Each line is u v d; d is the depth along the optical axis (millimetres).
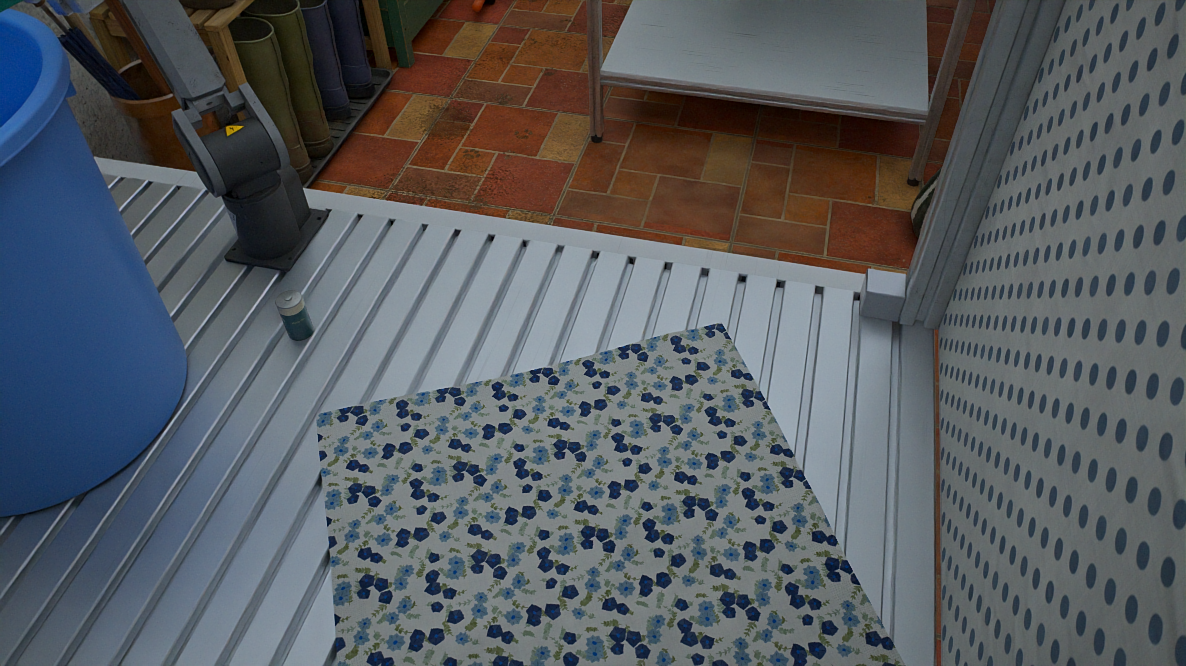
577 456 777
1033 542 498
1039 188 608
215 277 944
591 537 722
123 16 1598
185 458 783
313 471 771
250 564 710
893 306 867
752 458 772
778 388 827
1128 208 444
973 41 2753
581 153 2378
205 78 867
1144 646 348
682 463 770
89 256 671
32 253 616
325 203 1031
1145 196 425
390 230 991
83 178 663
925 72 2208
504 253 962
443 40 2803
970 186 755
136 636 682
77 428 713
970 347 729
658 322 887
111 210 714
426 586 694
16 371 645
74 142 655
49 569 709
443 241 977
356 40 2431
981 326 704
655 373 840
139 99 1806
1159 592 344
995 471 597
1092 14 552
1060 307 523
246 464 777
